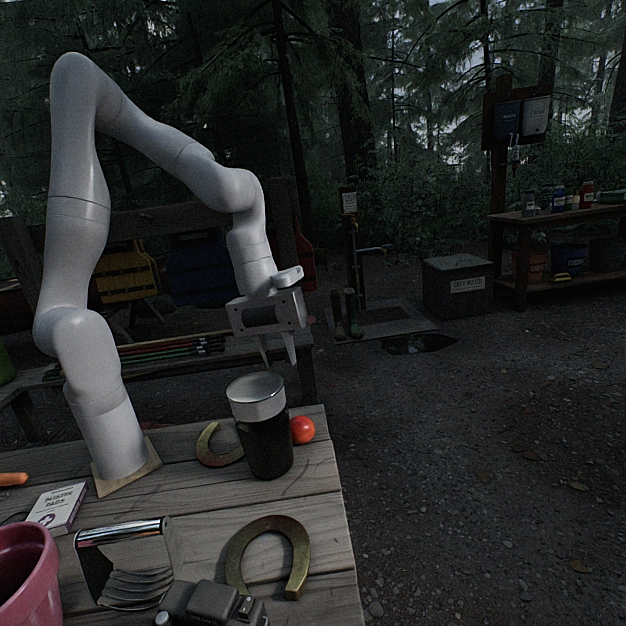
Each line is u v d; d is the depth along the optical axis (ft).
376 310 11.689
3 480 2.258
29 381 5.633
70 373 1.894
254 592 1.489
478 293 10.039
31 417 7.068
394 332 9.864
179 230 5.914
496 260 11.033
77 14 18.454
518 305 10.019
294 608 1.413
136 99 22.040
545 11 17.545
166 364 5.537
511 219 9.575
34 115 21.787
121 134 2.112
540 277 10.299
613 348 7.682
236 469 2.180
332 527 1.723
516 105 9.505
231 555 1.619
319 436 2.366
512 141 10.062
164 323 13.598
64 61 1.865
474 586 3.717
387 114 46.320
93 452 2.127
